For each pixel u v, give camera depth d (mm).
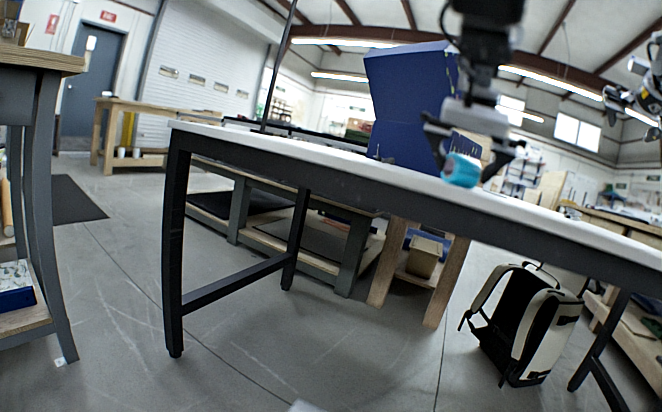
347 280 1490
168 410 568
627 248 262
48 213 463
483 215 368
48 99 398
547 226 320
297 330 1136
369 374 950
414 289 1796
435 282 1482
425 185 391
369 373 956
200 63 4768
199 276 1331
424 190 392
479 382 950
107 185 2225
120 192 2157
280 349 990
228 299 1219
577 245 308
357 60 8290
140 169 3189
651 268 246
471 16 215
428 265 1482
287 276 1417
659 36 159
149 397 580
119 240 1381
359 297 1551
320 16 6028
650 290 245
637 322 1061
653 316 1193
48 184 451
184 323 960
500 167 385
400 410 783
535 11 3218
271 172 511
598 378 680
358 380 909
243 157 538
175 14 3828
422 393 876
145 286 1087
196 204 2003
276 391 778
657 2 1375
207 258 1543
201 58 4743
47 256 470
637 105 268
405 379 946
